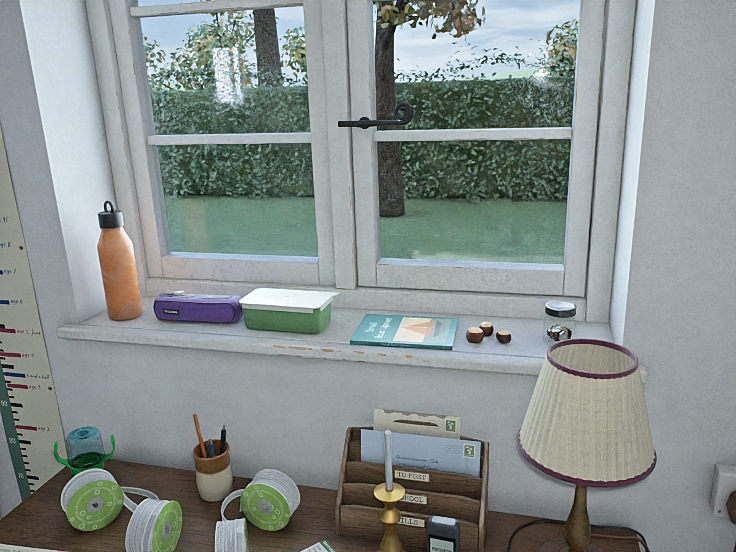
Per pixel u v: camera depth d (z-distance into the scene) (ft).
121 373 4.430
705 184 3.111
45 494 4.220
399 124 3.896
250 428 4.283
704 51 2.943
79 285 4.379
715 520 3.621
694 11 2.906
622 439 2.826
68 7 4.164
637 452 2.860
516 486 3.889
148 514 3.502
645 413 2.943
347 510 3.668
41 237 4.254
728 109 2.989
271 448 4.288
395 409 3.946
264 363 4.096
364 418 4.025
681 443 3.537
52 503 4.124
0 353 4.665
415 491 3.607
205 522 3.888
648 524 3.737
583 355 3.239
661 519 3.706
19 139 4.065
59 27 4.094
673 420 3.509
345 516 3.685
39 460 4.899
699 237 3.191
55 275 4.320
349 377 3.963
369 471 3.736
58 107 4.115
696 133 3.054
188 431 4.431
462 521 3.492
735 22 2.878
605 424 2.814
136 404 4.479
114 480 3.969
